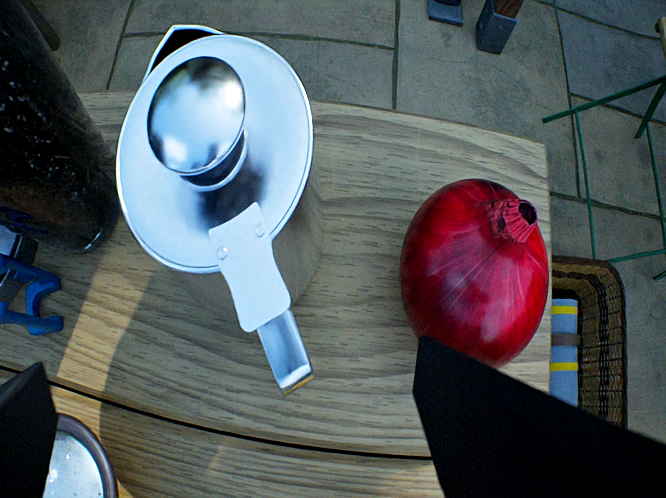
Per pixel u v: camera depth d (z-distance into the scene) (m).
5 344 0.225
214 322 0.233
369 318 0.236
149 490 0.213
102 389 0.223
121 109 0.257
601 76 1.207
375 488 0.218
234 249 0.133
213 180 0.138
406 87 1.161
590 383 0.904
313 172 0.160
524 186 0.253
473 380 0.058
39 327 0.206
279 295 0.129
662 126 1.184
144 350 0.229
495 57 1.195
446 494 0.064
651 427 0.991
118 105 0.258
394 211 0.248
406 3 1.221
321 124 0.257
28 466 0.051
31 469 0.052
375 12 1.210
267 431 0.223
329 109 0.259
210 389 0.226
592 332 0.919
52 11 1.209
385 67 1.173
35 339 0.226
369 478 0.219
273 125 0.145
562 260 0.828
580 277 0.901
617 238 1.097
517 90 1.176
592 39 1.237
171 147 0.120
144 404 0.223
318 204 0.182
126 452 0.217
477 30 1.192
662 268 1.084
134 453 0.217
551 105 1.173
